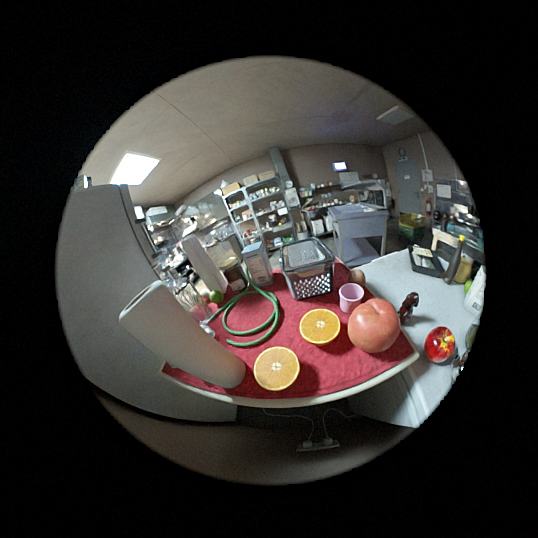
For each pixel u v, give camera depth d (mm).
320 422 354
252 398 124
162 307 81
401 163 1352
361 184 1201
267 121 1039
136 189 1056
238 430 319
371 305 128
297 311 258
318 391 108
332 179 2636
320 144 2087
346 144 1936
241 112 714
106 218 179
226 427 332
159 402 176
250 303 338
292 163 2493
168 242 3149
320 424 340
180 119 430
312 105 654
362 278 204
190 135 792
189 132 725
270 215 3252
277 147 2063
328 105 596
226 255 3312
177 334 87
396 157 1376
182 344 88
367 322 112
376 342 95
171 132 546
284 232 3553
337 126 1168
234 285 392
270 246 3360
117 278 243
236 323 285
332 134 1533
